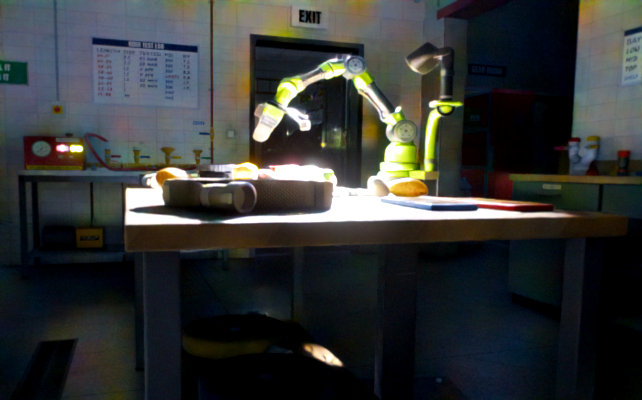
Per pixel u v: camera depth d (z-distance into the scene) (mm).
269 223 651
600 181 2640
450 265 4656
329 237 676
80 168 4043
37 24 4249
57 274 4039
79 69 4372
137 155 4298
